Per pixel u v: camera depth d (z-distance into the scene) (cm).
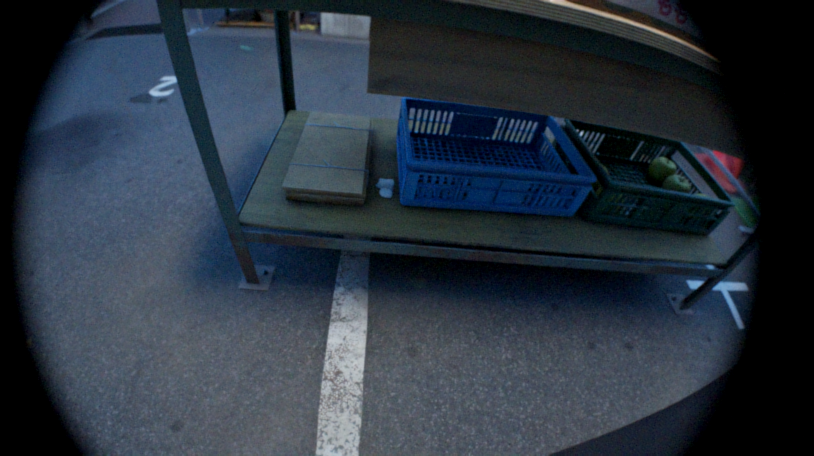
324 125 105.4
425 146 113.0
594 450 53.6
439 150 112.2
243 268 92.1
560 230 90.9
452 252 85.1
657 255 88.3
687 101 53.4
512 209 91.7
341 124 107.4
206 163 65.3
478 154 113.0
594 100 55.3
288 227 81.9
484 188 87.0
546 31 46.1
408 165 83.6
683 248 91.7
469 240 84.7
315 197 86.4
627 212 97.8
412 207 91.2
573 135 103.5
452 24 46.3
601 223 95.0
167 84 181.9
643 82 51.9
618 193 85.6
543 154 112.3
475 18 45.5
